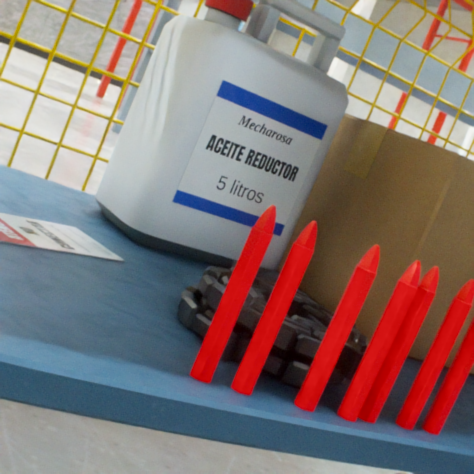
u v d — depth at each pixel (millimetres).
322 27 883
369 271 518
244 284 496
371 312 809
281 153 850
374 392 558
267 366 564
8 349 426
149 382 468
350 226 880
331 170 942
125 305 595
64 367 436
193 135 793
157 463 894
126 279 666
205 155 806
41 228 704
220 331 499
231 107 802
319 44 901
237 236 858
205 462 948
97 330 517
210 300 596
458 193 776
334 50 901
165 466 895
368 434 541
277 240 886
